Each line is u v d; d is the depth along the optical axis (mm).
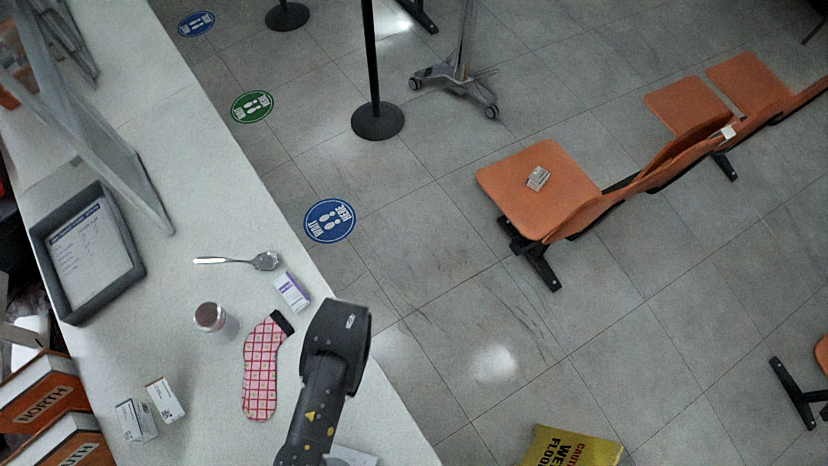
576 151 2073
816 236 2050
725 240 2023
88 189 884
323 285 895
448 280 1950
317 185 2014
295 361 872
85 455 873
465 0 1538
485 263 1966
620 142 2092
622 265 1982
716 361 1924
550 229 1516
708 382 1908
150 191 914
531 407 1877
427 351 1903
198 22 2190
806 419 1863
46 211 920
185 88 974
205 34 2175
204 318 828
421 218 1993
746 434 1876
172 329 878
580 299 1951
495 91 2121
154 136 951
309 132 2062
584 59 2179
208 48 2157
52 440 784
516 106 2108
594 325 1934
